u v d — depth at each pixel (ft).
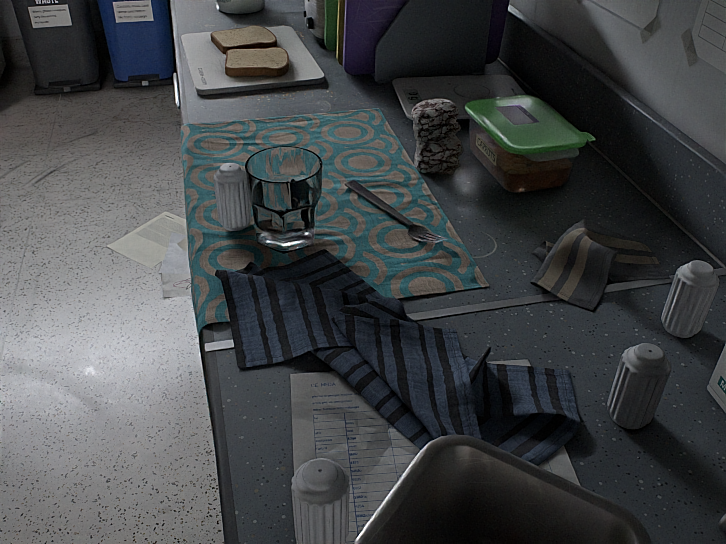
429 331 2.456
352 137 3.657
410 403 2.117
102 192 8.987
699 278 2.333
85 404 6.145
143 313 7.126
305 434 2.096
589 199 3.215
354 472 1.990
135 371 6.476
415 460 1.416
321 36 4.694
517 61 4.348
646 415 2.090
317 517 1.665
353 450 2.052
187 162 3.407
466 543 1.581
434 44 4.178
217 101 3.997
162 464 5.656
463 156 3.523
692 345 2.443
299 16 5.245
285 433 2.102
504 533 1.502
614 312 2.578
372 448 2.059
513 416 2.161
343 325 2.398
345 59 4.183
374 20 4.059
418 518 1.448
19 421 5.977
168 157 9.761
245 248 2.850
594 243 2.673
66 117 10.723
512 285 2.695
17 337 6.807
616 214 3.117
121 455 5.718
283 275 2.669
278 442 2.075
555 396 2.233
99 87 11.538
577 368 2.344
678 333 2.451
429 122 3.222
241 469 1.996
